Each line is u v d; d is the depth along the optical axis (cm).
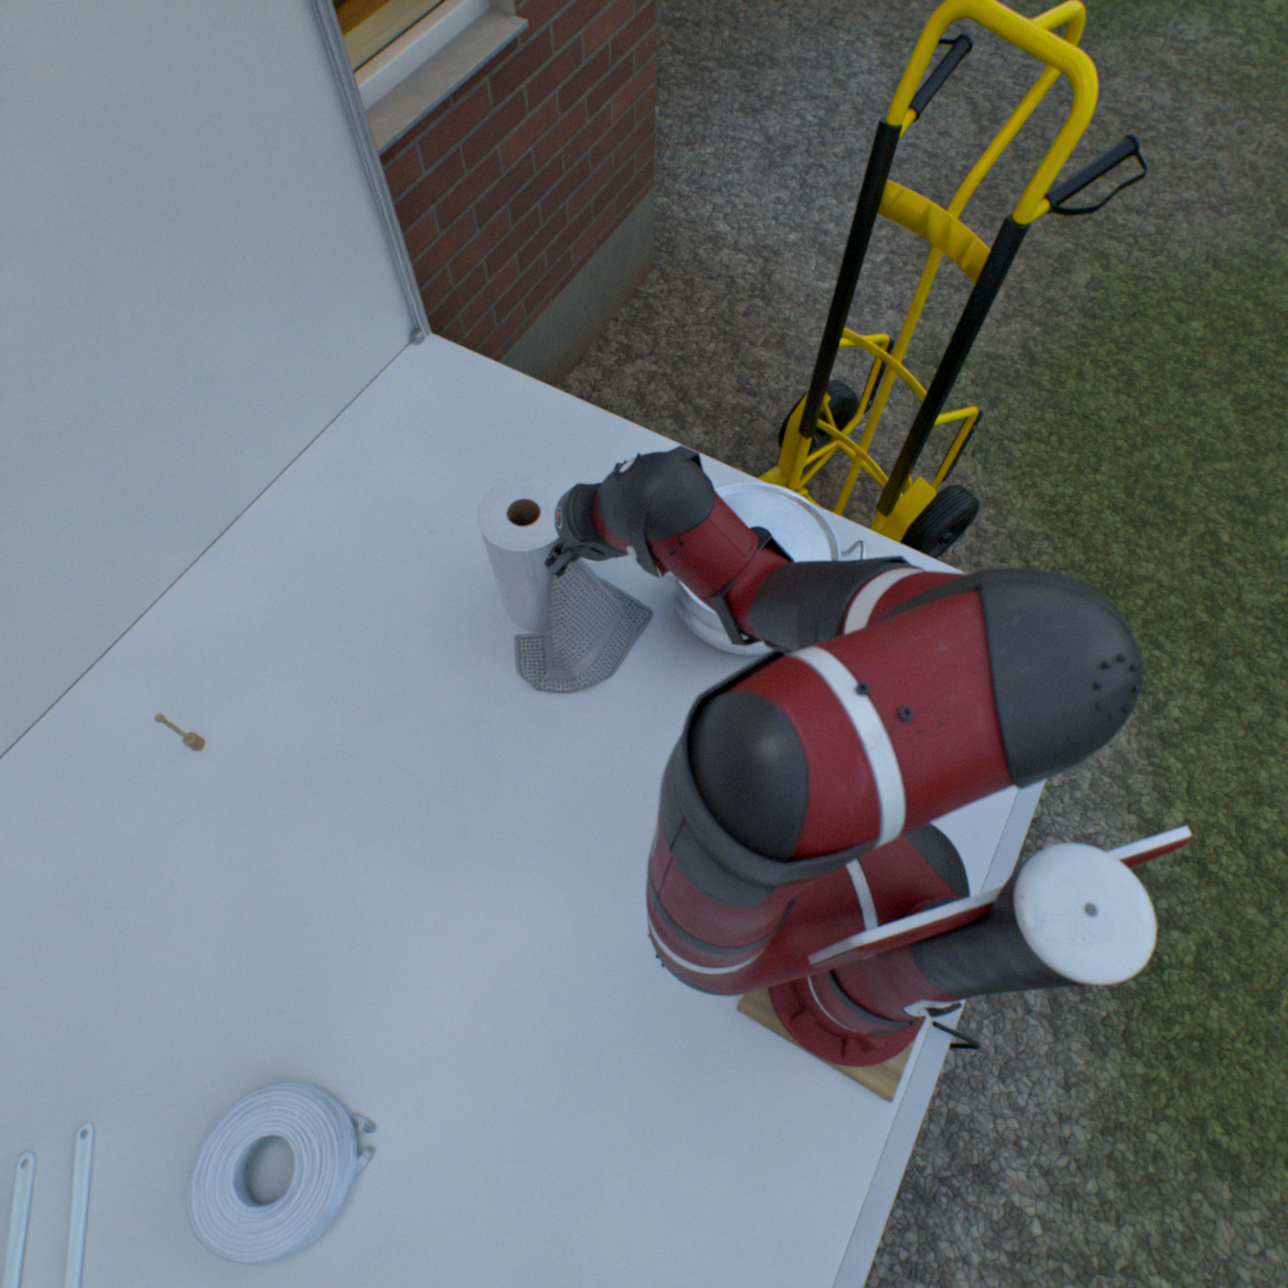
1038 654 35.8
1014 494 231.2
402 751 114.9
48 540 104.7
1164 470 236.0
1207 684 205.1
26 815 109.9
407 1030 98.8
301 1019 99.2
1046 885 47.1
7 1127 93.8
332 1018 99.3
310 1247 89.1
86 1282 87.6
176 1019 99.0
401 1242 89.3
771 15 342.6
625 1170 92.6
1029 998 171.4
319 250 121.8
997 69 326.9
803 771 33.8
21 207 85.2
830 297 266.4
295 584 126.9
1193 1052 167.3
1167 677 205.8
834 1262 89.1
